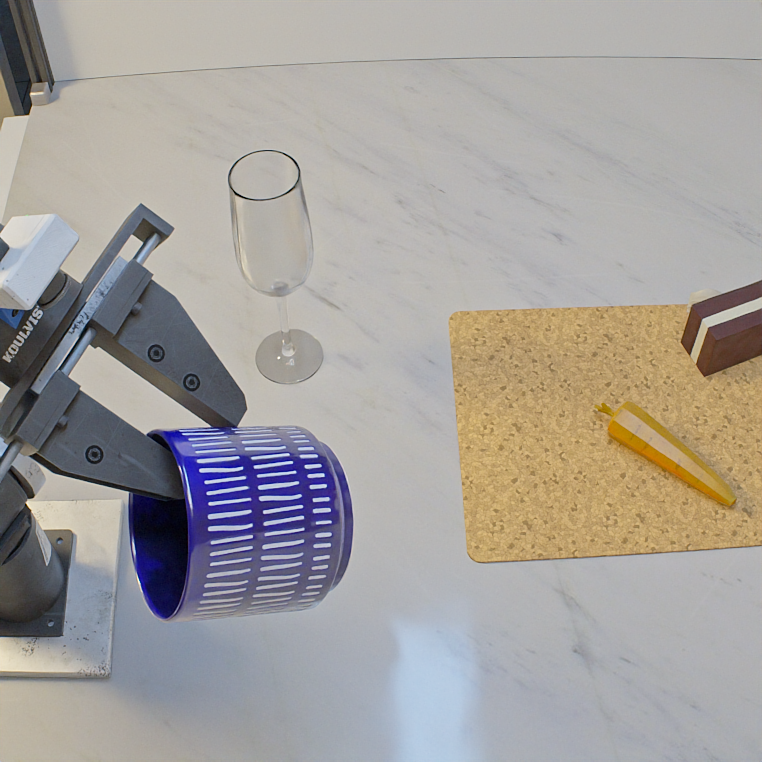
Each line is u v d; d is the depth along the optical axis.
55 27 1.141
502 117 1.145
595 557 0.857
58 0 1.112
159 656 0.818
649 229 1.052
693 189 1.082
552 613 0.832
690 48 1.191
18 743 0.777
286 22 1.155
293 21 1.154
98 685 0.805
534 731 0.779
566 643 0.817
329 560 0.502
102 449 0.493
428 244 1.045
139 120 1.158
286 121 1.148
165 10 1.134
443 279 1.020
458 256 1.036
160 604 0.519
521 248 1.040
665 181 1.089
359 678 0.806
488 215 1.065
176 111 1.164
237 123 1.149
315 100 1.166
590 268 1.025
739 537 0.860
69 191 1.100
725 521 0.868
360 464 0.911
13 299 0.410
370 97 1.167
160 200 1.088
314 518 0.496
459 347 0.973
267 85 1.183
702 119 1.142
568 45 1.189
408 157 1.113
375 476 0.904
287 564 0.492
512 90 1.170
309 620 0.833
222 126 1.147
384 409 0.941
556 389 0.945
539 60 1.199
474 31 1.172
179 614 0.484
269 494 0.489
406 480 0.901
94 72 1.196
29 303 0.413
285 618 0.835
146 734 0.783
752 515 0.871
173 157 1.122
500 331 0.982
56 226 0.418
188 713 0.792
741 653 0.806
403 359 0.970
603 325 0.983
